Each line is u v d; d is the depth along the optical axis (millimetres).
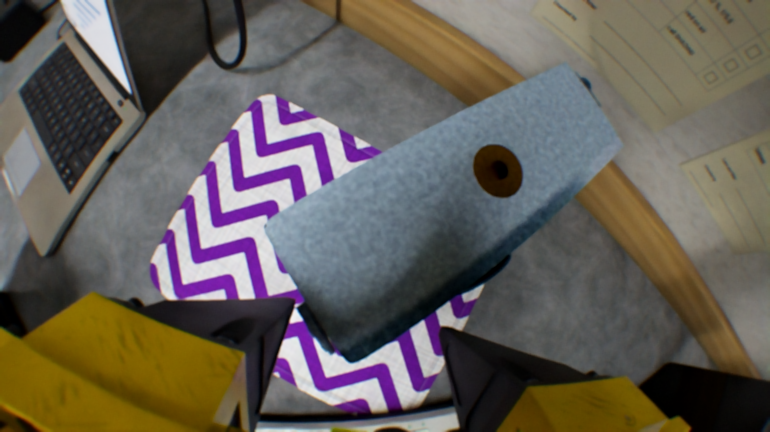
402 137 279
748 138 114
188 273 219
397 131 280
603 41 158
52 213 189
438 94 296
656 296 292
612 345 268
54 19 244
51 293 183
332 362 224
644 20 123
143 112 236
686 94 136
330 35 295
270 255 235
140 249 217
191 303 67
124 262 211
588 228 292
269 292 229
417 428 201
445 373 238
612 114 203
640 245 266
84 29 195
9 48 203
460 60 249
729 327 228
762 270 158
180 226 226
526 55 219
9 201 186
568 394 55
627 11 128
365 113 279
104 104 224
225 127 255
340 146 265
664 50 128
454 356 102
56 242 189
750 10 69
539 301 265
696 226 204
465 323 251
